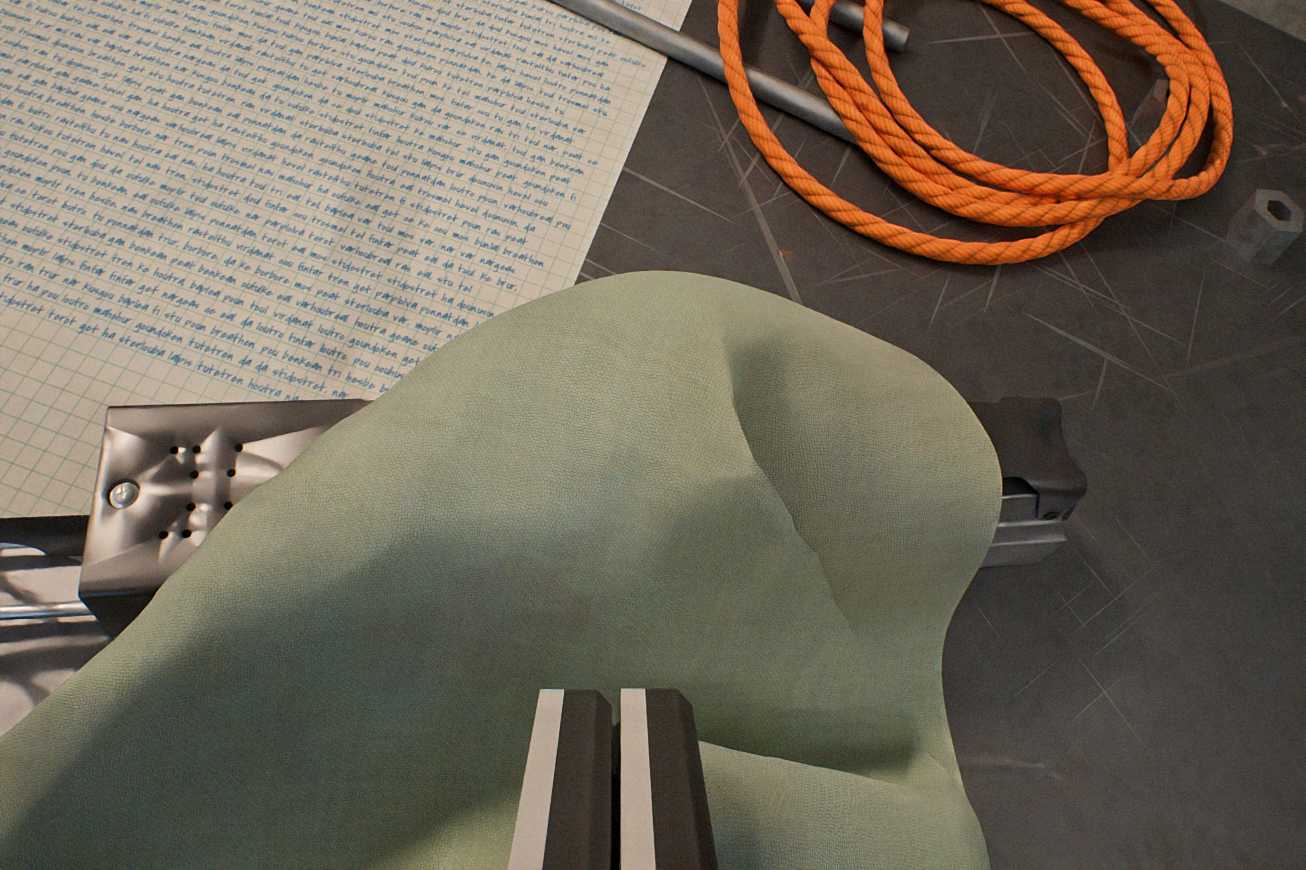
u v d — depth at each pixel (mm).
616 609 184
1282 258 317
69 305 240
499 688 193
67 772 160
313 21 301
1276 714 235
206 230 257
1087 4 358
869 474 190
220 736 172
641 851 89
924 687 222
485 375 175
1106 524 255
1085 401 274
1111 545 252
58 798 161
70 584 207
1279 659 243
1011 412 213
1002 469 204
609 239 276
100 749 160
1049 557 247
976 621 236
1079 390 276
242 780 179
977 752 220
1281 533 262
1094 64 342
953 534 201
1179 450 271
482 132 289
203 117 276
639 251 276
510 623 185
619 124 299
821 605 197
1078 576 246
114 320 240
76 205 255
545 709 117
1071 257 301
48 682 197
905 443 193
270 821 184
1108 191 295
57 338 235
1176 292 301
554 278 266
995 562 224
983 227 301
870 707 215
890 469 192
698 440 166
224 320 244
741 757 149
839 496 190
